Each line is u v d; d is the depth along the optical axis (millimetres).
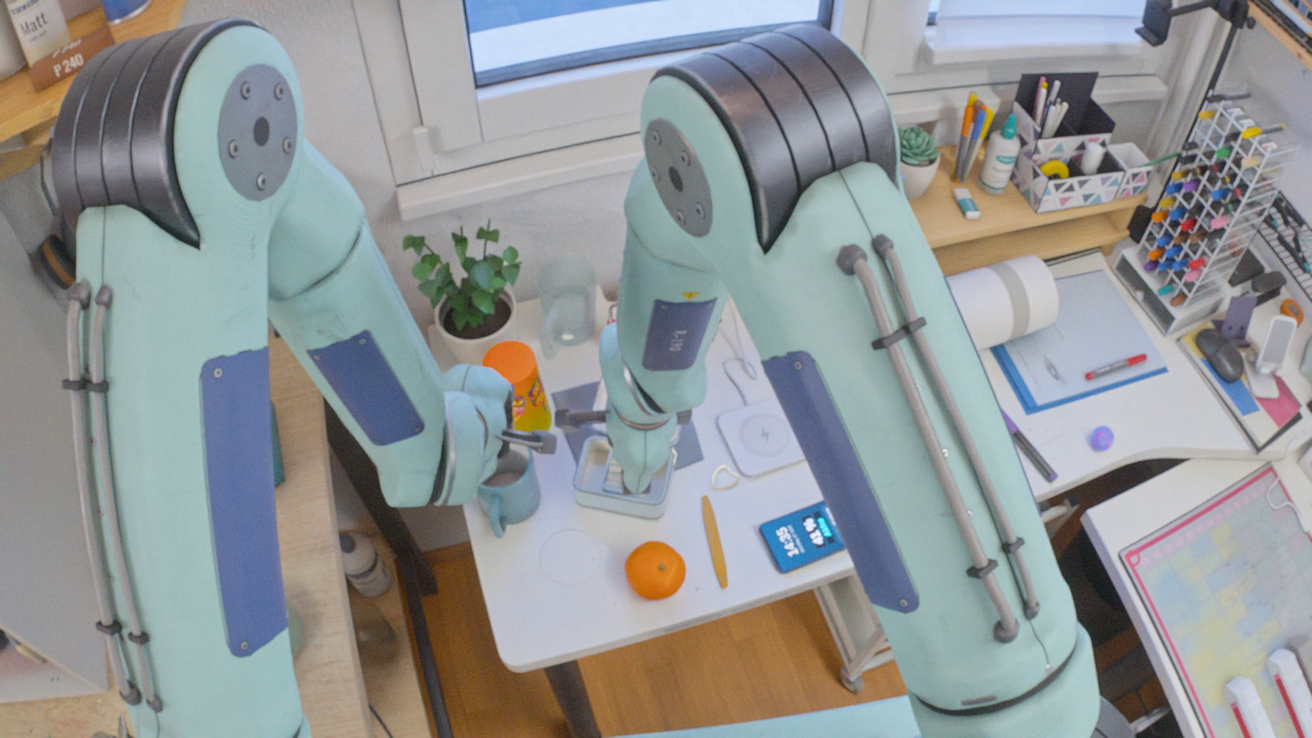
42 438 773
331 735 755
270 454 339
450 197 1003
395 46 858
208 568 303
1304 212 1188
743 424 1093
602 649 941
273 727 329
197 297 289
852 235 341
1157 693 1548
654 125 366
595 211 1153
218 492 303
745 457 1064
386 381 488
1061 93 1118
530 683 1631
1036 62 1132
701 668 1654
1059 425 1099
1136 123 1340
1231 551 994
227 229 294
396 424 524
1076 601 1458
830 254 341
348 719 768
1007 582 347
